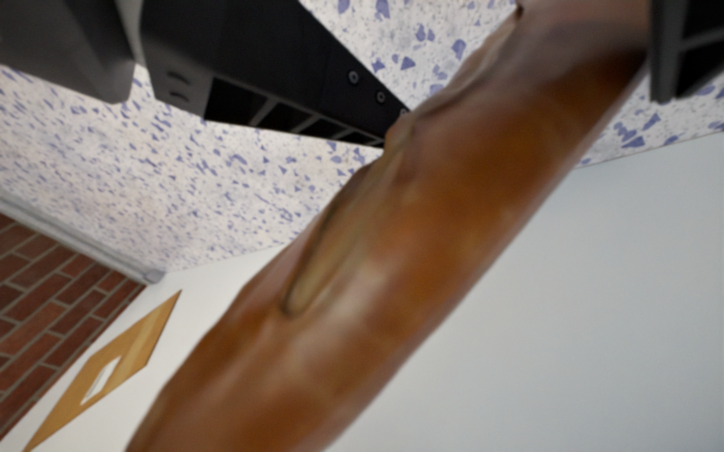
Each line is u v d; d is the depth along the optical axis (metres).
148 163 0.370
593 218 0.192
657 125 0.193
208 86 0.055
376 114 0.076
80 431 0.375
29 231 1.039
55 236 0.609
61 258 1.099
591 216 0.194
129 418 0.331
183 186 0.395
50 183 0.486
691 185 0.172
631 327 0.138
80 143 0.370
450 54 0.189
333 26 0.192
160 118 0.300
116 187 0.442
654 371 0.123
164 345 0.427
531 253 0.198
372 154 0.271
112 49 0.051
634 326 0.138
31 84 0.305
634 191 0.190
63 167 0.431
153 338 0.462
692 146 0.190
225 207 0.413
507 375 0.153
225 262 0.555
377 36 0.190
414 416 0.163
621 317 0.144
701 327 0.125
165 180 0.393
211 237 0.507
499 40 0.058
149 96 0.279
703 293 0.133
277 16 0.055
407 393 0.175
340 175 0.304
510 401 0.143
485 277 0.205
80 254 1.152
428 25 0.179
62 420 0.423
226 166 0.337
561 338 0.151
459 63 0.192
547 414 0.132
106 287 1.203
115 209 0.508
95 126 0.336
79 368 0.575
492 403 0.147
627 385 0.125
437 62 0.194
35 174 0.472
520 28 0.050
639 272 0.154
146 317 0.564
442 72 0.199
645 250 0.160
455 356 0.175
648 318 0.137
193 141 0.316
